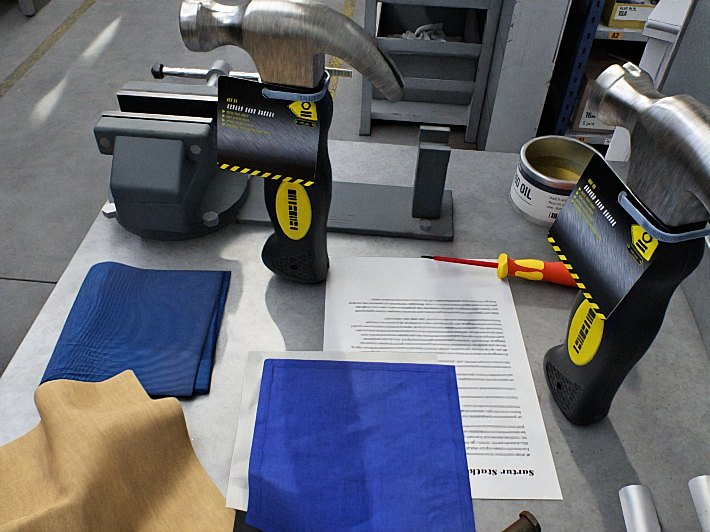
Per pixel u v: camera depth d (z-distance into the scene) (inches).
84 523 15.50
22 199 81.70
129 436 17.23
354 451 18.71
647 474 18.52
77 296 22.56
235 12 17.26
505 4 76.82
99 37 116.09
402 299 23.30
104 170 86.61
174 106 25.05
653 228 14.05
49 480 17.18
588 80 82.18
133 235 25.55
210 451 18.74
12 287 70.48
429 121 93.36
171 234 25.12
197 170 25.04
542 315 22.93
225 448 18.82
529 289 23.86
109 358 20.82
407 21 109.60
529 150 27.14
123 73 106.46
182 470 18.08
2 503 17.38
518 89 76.67
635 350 16.76
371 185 27.79
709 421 19.86
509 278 24.26
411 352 21.54
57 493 15.99
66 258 74.01
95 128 23.20
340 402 19.93
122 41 115.11
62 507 15.40
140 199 23.39
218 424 19.40
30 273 72.11
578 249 16.61
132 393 19.72
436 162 24.20
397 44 84.66
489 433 19.35
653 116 13.83
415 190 25.24
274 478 17.83
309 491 17.73
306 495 17.61
